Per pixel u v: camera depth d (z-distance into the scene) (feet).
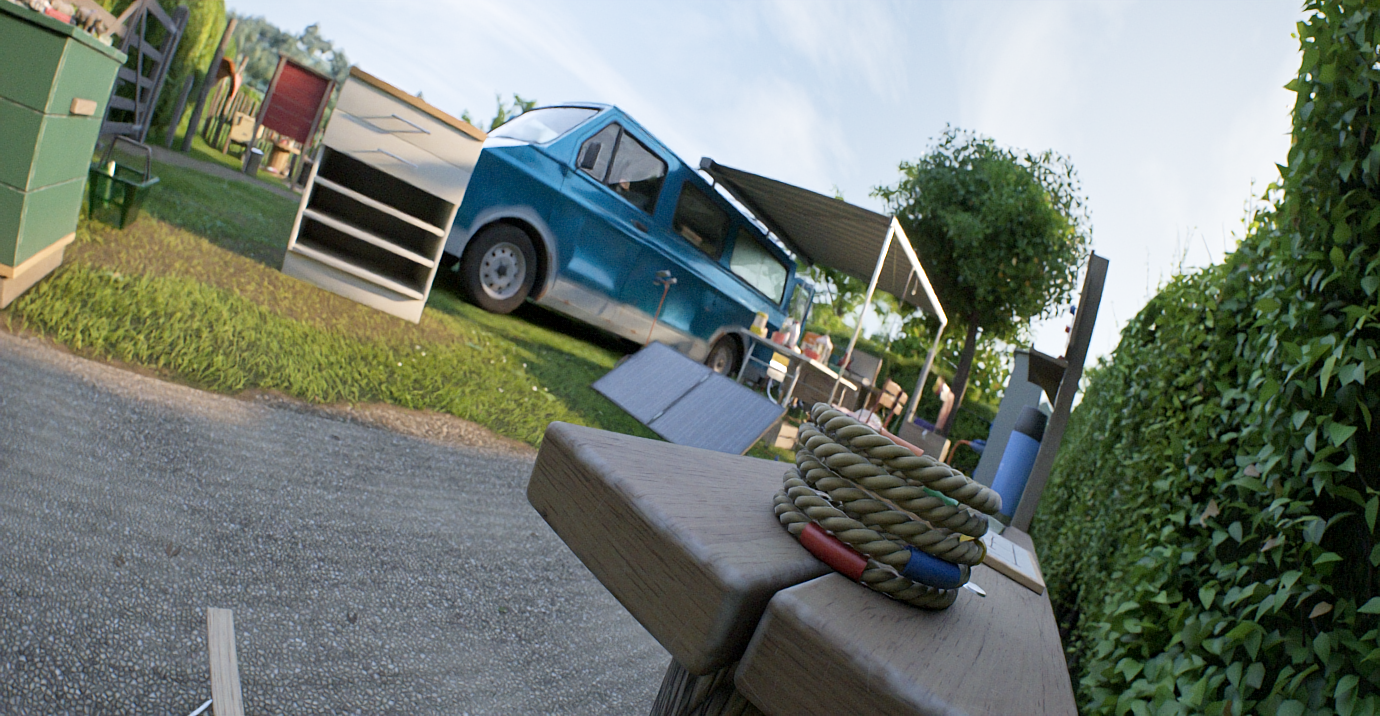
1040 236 23.373
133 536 1.248
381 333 6.181
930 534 0.766
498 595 2.614
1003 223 23.231
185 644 1.102
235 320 3.747
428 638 2.010
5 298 1.259
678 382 9.473
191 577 1.358
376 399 4.198
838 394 18.792
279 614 1.564
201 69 14.127
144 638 0.970
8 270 1.224
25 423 1.023
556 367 10.087
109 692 0.705
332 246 7.651
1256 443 1.684
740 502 0.981
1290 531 0.882
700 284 17.744
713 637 0.641
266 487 2.196
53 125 1.366
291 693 1.290
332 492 2.569
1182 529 3.073
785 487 0.976
